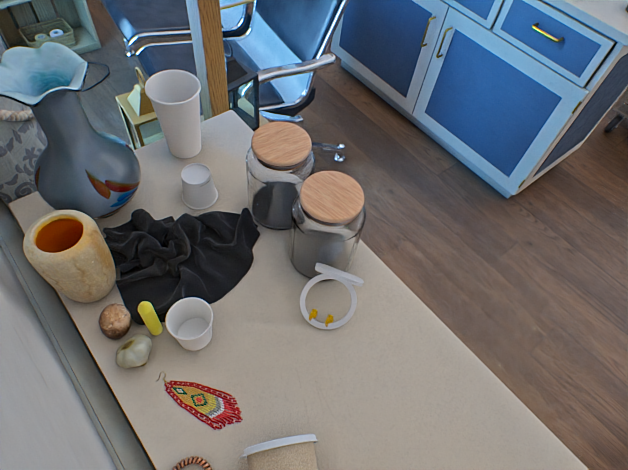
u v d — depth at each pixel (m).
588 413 1.528
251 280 0.706
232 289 0.694
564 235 1.965
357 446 0.583
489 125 1.857
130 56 2.387
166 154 0.840
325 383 0.625
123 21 1.842
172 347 0.634
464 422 0.613
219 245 0.715
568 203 2.076
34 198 0.756
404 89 2.133
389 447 0.586
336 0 1.528
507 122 1.784
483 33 1.682
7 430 0.312
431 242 1.876
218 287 0.689
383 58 2.142
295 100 1.757
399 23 1.965
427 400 0.625
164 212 0.764
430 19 1.796
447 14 1.761
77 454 0.439
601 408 1.542
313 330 0.668
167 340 0.639
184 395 0.597
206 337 0.616
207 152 0.853
